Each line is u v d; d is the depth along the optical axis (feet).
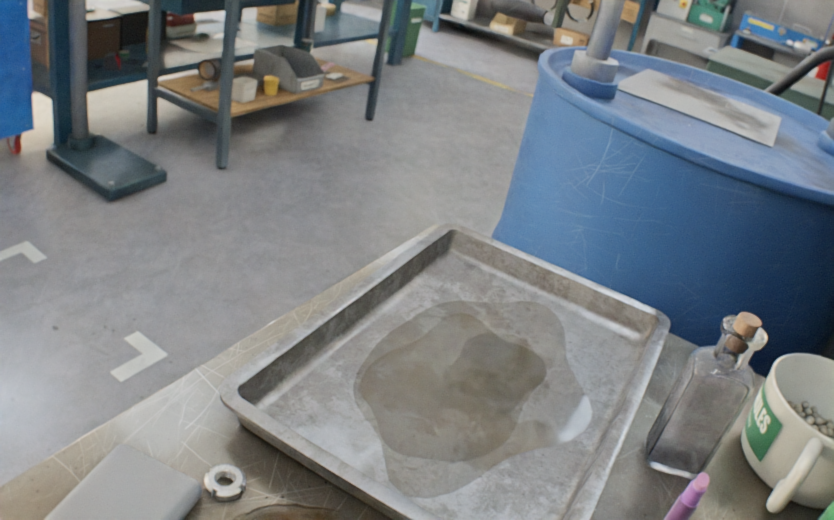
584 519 1.274
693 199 2.298
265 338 1.757
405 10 15.054
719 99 3.383
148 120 9.762
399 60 15.779
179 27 11.753
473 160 11.186
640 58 3.697
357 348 1.773
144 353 5.708
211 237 7.611
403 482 1.401
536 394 1.736
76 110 8.326
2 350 5.307
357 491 1.319
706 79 3.722
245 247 7.562
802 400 1.773
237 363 1.649
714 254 2.343
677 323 2.513
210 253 7.318
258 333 1.769
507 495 1.416
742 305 2.405
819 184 2.447
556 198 2.745
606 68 2.796
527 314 2.064
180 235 7.522
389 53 15.557
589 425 1.661
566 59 3.387
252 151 9.921
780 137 2.992
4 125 7.880
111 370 5.433
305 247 7.804
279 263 7.406
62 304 6.033
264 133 10.618
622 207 2.479
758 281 2.347
